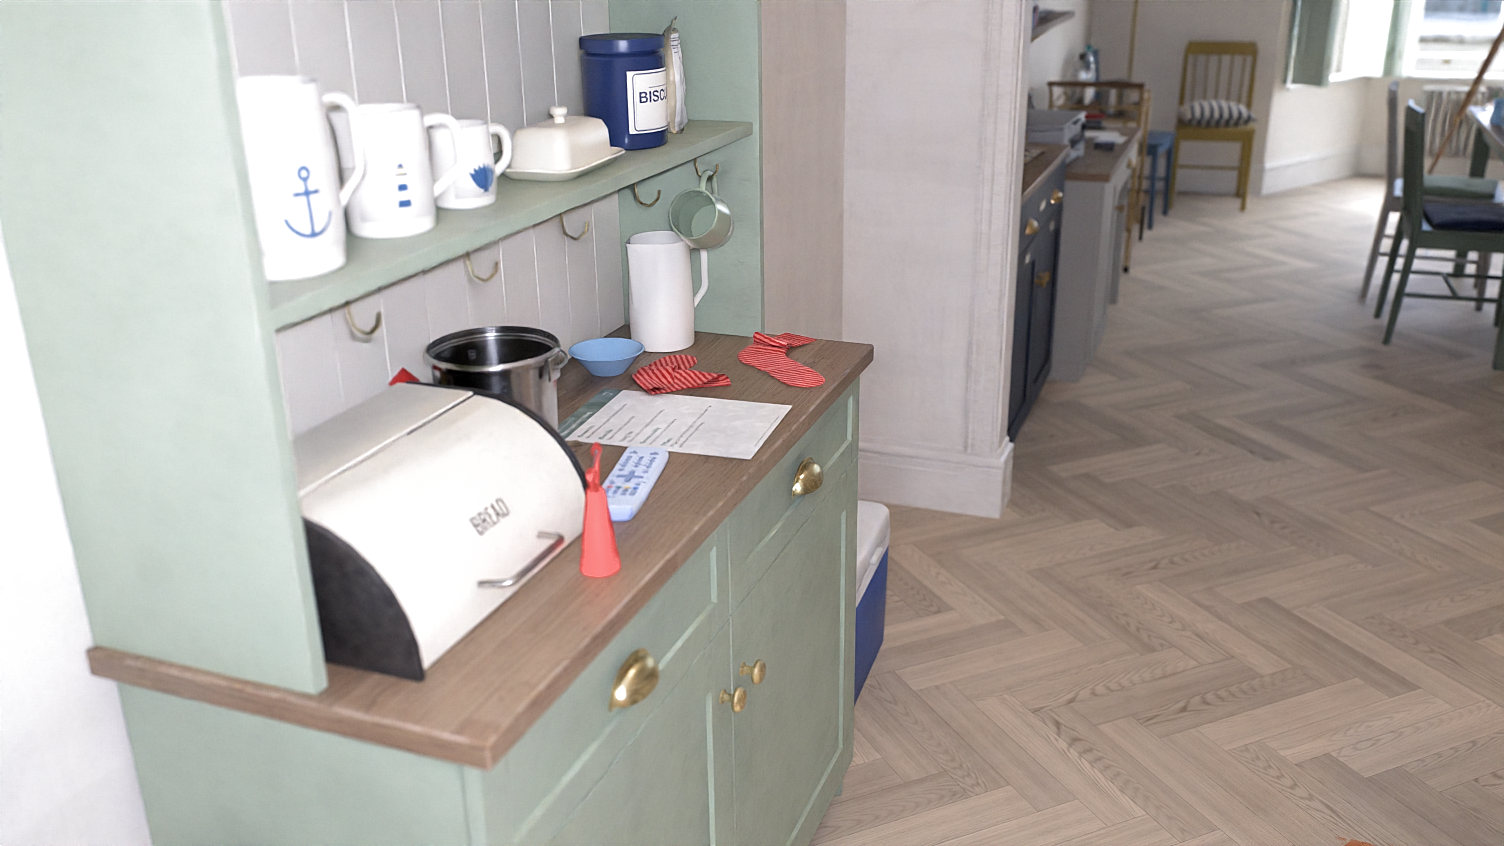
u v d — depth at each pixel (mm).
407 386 1534
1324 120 7913
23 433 1191
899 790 2499
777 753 2024
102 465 1197
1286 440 4126
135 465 1181
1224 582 3257
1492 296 5625
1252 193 7708
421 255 1289
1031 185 3632
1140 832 2375
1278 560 3363
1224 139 7195
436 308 1751
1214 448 4073
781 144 2980
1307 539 3473
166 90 1022
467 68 1752
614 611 1340
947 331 3506
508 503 1381
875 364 3615
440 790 1182
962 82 3266
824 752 2287
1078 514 3639
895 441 3665
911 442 3650
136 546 1218
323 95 1218
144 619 1250
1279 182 7770
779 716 2011
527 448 1453
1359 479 3835
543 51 1930
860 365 2103
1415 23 7736
